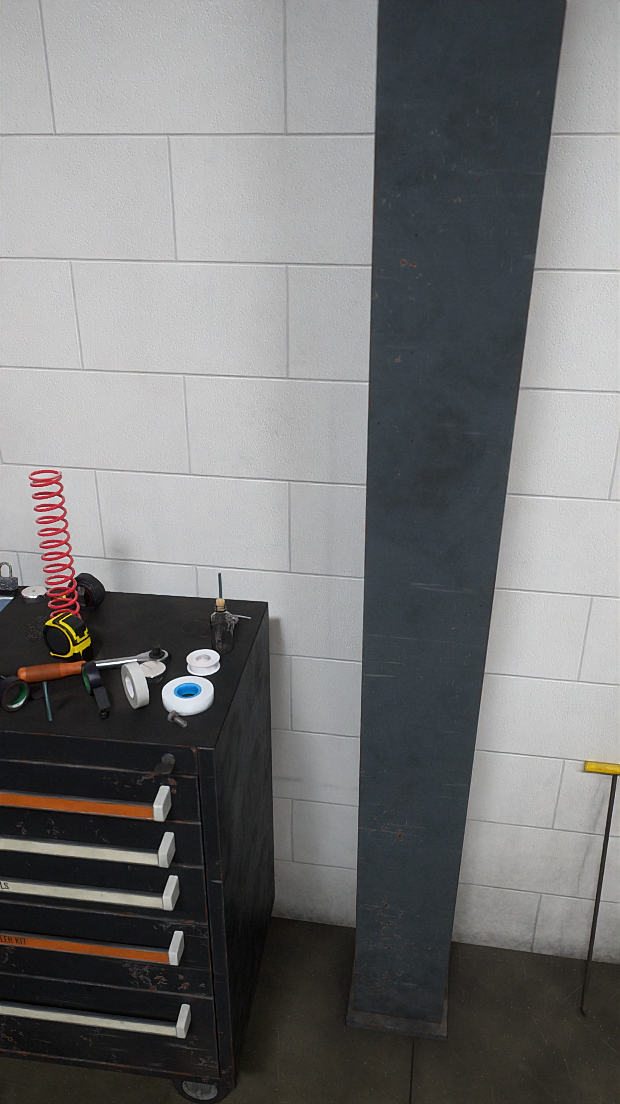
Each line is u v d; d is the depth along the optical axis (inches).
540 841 73.91
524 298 39.71
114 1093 67.48
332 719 71.86
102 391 62.24
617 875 74.15
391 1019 72.67
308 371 59.03
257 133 52.92
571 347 55.42
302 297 56.87
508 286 39.55
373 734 55.93
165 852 49.71
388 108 36.48
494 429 43.37
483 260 39.12
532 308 54.76
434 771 56.79
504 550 62.48
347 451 61.13
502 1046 71.27
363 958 69.22
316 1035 72.10
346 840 77.62
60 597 63.23
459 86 35.62
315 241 55.17
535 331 55.35
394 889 63.96
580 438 57.93
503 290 39.68
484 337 40.98
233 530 65.49
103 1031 60.56
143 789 49.82
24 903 55.75
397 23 34.80
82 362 61.51
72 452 64.85
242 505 64.42
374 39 49.68
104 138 54.55
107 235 57.22
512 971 77.99
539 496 60.22
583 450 58.25
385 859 62.32
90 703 51.50
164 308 58.76
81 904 54.94
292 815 77.38
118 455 64.31
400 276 40.12
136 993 58.20
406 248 39.40
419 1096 67.38
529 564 62.63
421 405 43.33
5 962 58.57
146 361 60.67
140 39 51.71
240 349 59.14
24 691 51.12
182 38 51.31
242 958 61.42
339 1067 69.53
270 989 76.15
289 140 52.80
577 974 77.73
